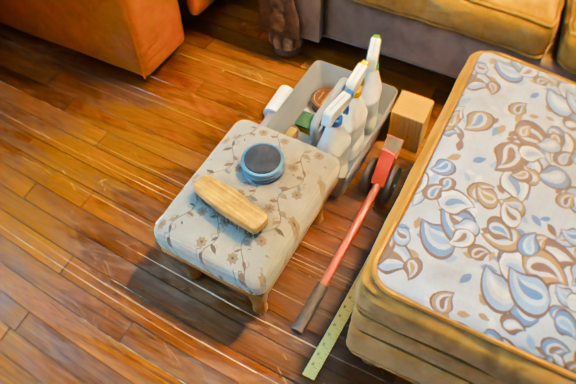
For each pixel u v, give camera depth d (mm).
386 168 1337
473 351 791
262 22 1587
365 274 860
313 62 1692
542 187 887
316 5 1471
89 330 1232
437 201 899
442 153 956
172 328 1232
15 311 1262
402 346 938
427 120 1436
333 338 1200
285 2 1484
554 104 1002
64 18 1574
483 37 1295
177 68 1703
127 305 1266
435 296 804
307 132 1515
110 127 1578
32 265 1332
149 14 1483
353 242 1338
